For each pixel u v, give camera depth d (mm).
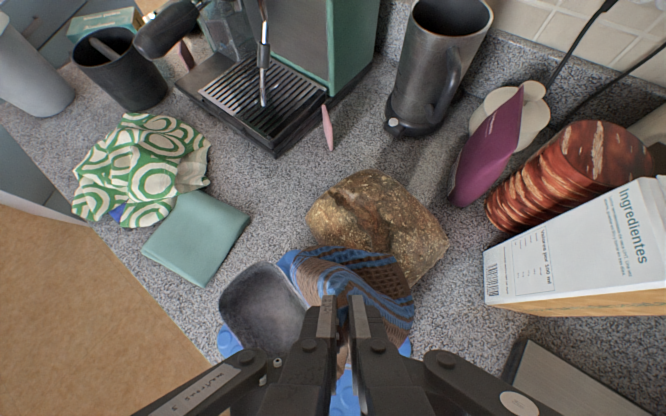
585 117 377
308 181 407
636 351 290
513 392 60
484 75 423
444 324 312
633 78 325
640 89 319
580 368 273
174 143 431
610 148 240
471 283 330
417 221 287
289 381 66
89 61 448
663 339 293
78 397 1047
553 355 276
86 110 504
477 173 298
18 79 433
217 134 459
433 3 331
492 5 366
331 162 419
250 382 68
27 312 1201
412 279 290
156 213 377
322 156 425
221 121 471
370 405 56
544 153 263
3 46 402
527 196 290
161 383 1050
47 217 1283
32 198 936
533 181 277
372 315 107
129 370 1076
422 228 287
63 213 1043
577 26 328
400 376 66
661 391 274
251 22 427
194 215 383
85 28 494
